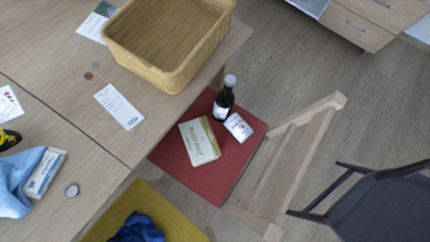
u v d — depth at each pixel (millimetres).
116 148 553
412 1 1231
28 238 474
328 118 538
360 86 1612
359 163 1410
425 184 871
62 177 518
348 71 1646
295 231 1233
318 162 1383
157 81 581
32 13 657
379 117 1540
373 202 820
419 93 1642
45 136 545
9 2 660
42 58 613
